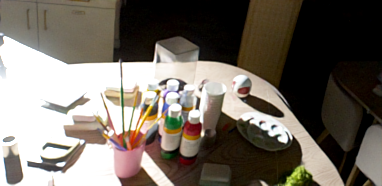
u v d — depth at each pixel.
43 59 1.093
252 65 2.555
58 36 1.937
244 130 1.000
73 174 0.673
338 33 5.469
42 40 1.892
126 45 2.673
